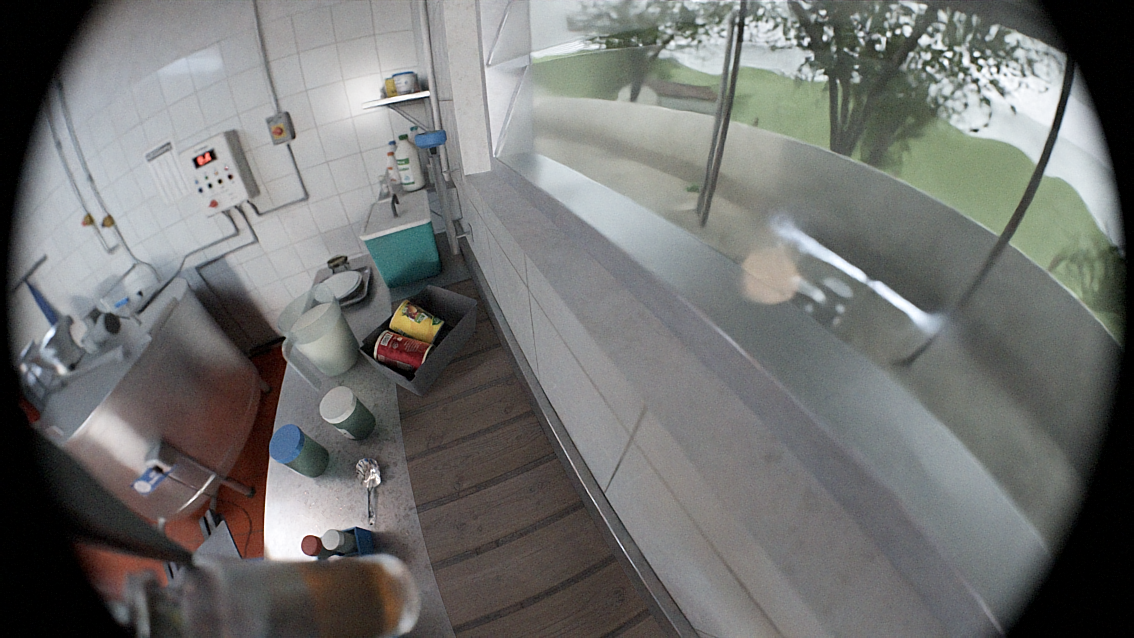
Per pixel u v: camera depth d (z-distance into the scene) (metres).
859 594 0.062
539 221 0.357
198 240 0.960
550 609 0.267
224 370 0.894
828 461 0.107
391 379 0.555
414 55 1.124
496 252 0.449
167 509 0.441
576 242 0.308
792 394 0.126
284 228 1.253
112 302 0.652
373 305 0.754
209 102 0.686
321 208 1.323
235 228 1.065
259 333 1.447
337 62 0.958
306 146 1.105
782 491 0.115
